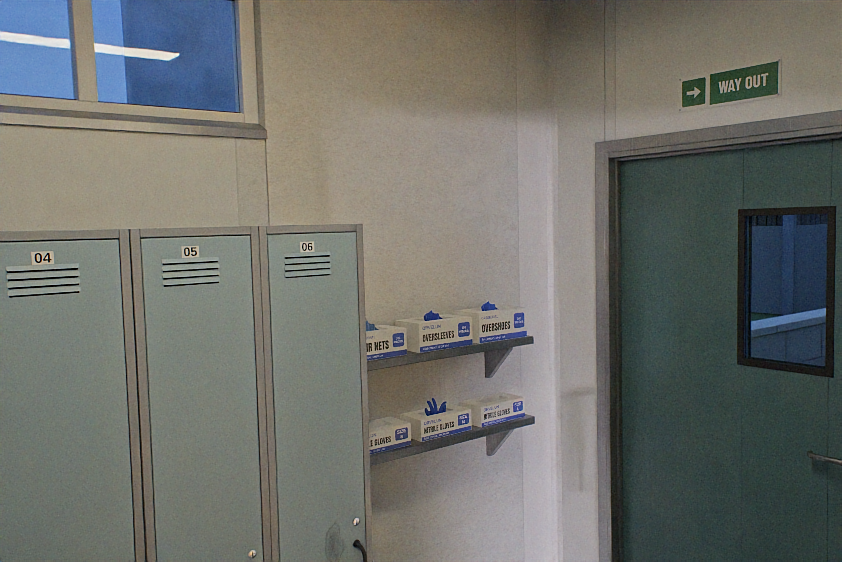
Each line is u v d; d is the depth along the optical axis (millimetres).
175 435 1715
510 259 3032
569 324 3136
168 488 1711
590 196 3006
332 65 2494
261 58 2346
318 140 2474
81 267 1578
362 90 2569
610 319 2975
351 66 2538
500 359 2894
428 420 2618
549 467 3227
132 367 1650
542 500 3209
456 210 2847
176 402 1713
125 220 2114
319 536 1959
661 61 2718
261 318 1831
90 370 1598
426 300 2779
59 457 1570
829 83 2280
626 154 2856
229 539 1807
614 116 2892
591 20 2948
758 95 2446
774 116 2414
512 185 3020
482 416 2770
